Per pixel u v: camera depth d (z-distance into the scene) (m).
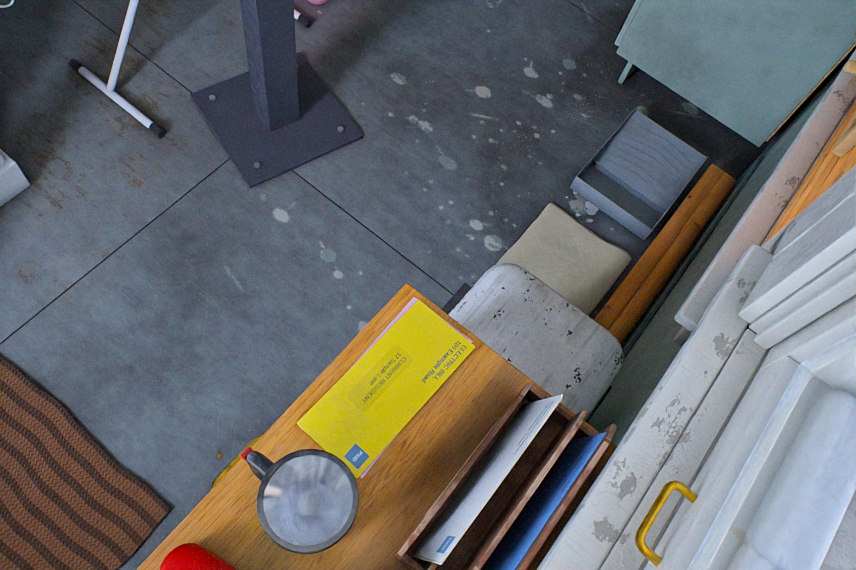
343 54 2.302
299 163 2.078
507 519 0.782
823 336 0.752
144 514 1.606
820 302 0.769
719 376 0.856
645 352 1.550
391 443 0.904
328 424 0.901
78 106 2.073
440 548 0.774
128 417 1.704
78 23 2.208
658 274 1.982
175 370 1.770
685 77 2.232
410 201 2.088
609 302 1.921
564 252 2.079
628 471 0.787
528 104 2.318
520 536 0.805
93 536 1.575
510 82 2.349
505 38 2.435
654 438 0.809
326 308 1.901
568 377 1.264
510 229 2.093
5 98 2.051
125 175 1.994
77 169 1.981
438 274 1.994
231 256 1.929
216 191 2.012
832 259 0.742
